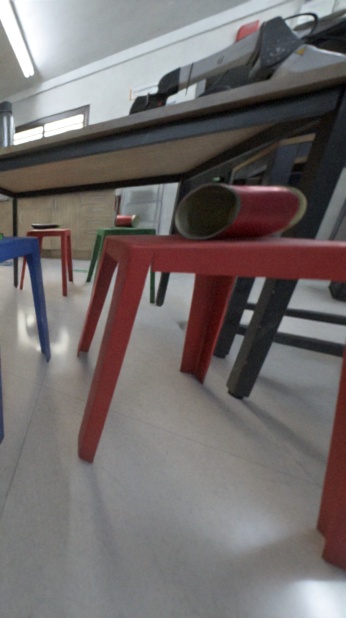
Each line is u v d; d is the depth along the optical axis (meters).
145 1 1.515
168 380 0.515
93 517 0.274
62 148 0.507
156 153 0.578
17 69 2.187
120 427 0.401
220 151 0.567
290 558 0.228
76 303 1.069
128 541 0.250
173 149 0.547
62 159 0.515
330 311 0.842
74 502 0.291
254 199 0.237
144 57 1.929
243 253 0.218
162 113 0.375
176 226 0.318
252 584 0.212
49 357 0.621
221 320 0.424
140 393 0.481
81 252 2.322
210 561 0.230
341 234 1.599
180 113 0.364
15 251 0.418
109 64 2.049
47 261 2.360
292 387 0.469
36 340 0.736
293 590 0.207
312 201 0.324
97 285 0.556
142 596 0.210
